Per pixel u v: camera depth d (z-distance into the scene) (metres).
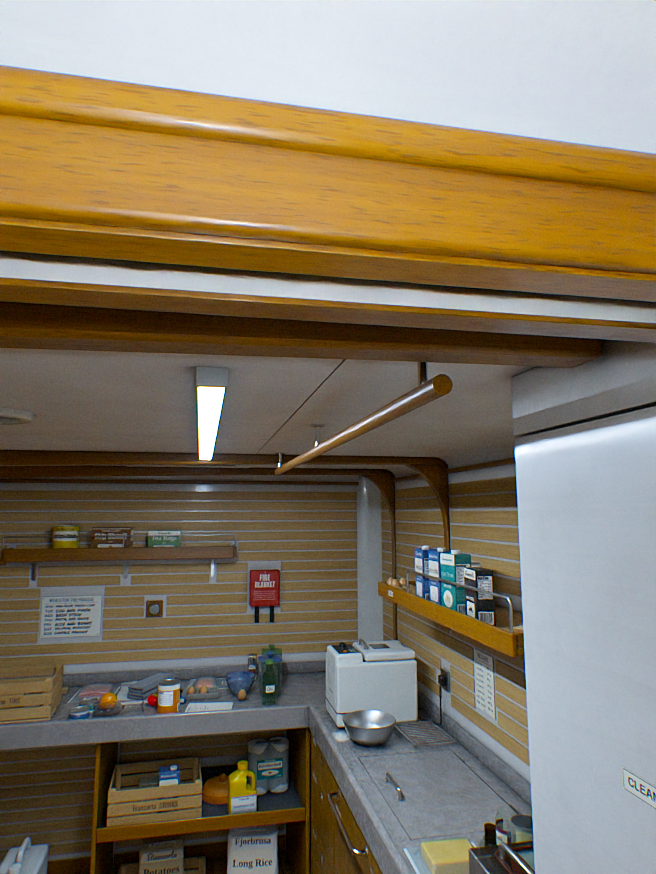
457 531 2.447
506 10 0.270
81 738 2.524
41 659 3.133
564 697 0.859
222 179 0.260
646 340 0.418
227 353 0.723
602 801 0.774
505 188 0.288
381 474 3.255
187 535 3.210
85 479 3.301
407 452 2.347
